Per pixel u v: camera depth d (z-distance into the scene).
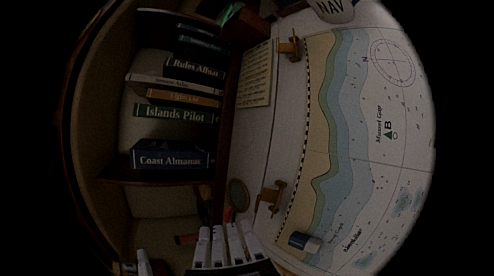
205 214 0.391
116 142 0.266
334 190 0.108
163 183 0.220
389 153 0.057
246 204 0.225
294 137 0.169
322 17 0.094
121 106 0.266
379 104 0.068
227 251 0.240
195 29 0.213
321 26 0.112
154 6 0.149
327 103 0.125
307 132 0.148
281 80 0.190
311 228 0.118
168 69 0.217
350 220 0.079
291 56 0.171
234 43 0.247
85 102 0.076
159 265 0.125
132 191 0.308
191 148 0.307
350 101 0.100
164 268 0.123
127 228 0.207
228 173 0.305
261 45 0.222
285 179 0.174
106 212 0.120
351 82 0.096
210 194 0.307
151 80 0.187
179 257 0.215
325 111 0.128
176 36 0.221
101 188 0.134
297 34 0.154
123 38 0.123
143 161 0.199
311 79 0.142
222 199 0.310
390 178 0.051
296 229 0.136
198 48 0.245
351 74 0.093
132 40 0.175
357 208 0.077
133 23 0.120
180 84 0.230
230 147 0.304
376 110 0.072
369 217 0.059
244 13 0.158
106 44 0.071
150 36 0.213
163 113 0.218
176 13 0.155
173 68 0.215
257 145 0.229
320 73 0.130
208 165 0.300
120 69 0.191
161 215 0.387
